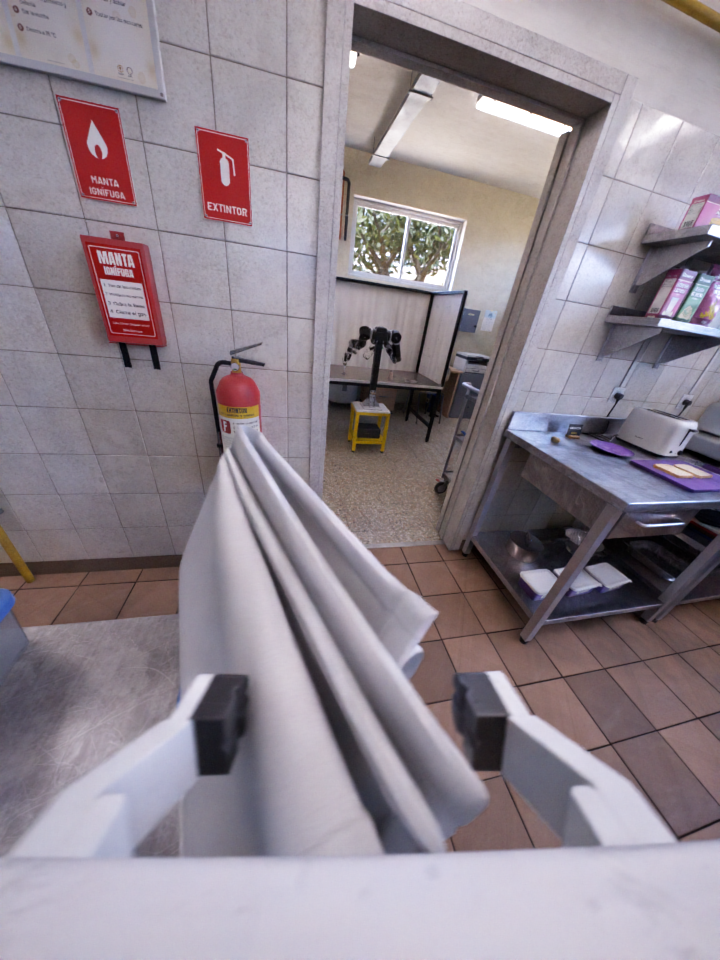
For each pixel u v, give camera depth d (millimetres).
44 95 752
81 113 777
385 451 3351
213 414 1266
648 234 1214
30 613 1322
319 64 819
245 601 119
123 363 1102
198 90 801
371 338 2784
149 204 898
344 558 128
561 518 2111
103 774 60
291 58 803
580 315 1355
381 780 78
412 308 3666
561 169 1165
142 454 1292
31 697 358
